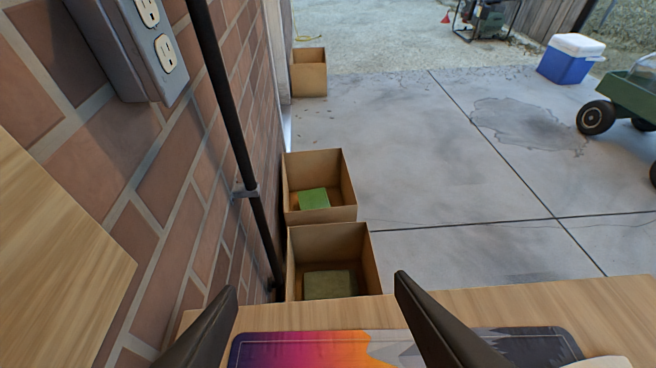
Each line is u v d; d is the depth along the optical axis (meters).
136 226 0.266
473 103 2.355
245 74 0.782
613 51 3.207
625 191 1.577
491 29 3.354
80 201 0.204
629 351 0.265
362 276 1.239
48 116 0.184
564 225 1.418
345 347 0.272
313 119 2.233
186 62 0.401
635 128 2.026
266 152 1.054
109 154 0.237
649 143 1.893
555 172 1.707
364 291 1.189
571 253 1.301
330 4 5.231
